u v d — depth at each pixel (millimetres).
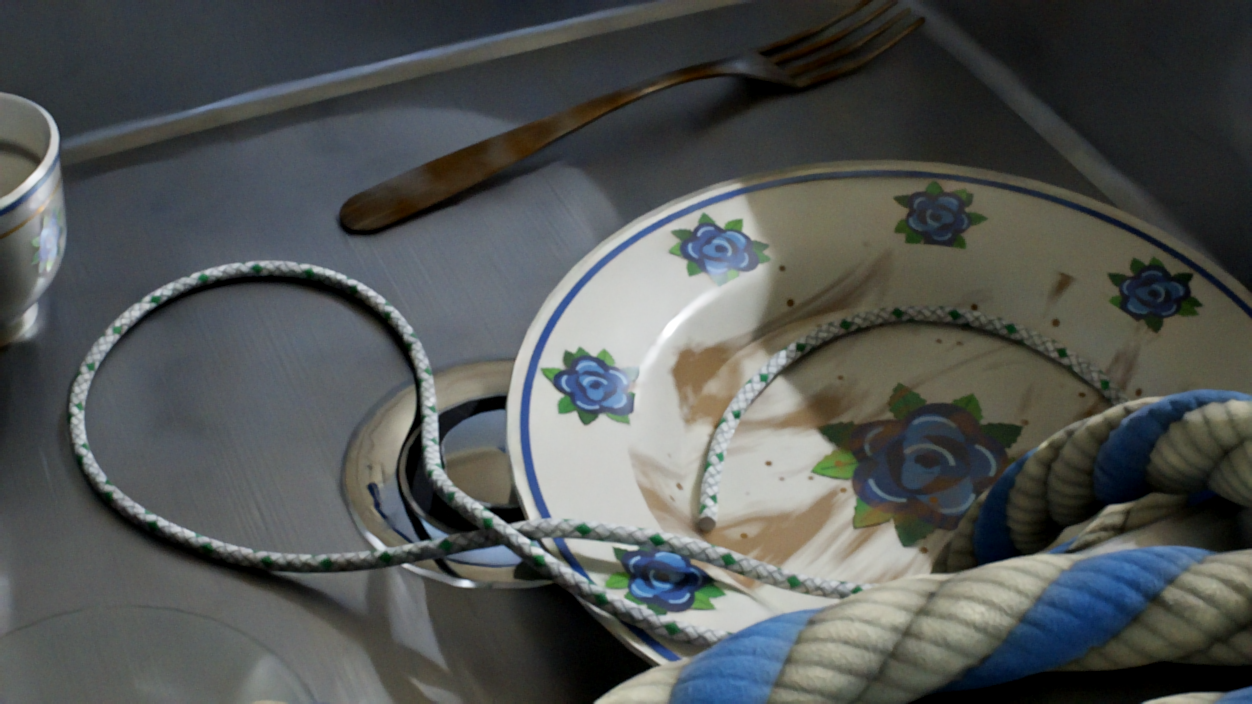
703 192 446
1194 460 173
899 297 438
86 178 488
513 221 473
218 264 458
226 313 443
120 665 357
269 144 500
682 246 432
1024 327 425
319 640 364
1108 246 435
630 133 505
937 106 518
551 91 521
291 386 423
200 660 359
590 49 539
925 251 438
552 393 392
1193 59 449
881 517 383
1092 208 444
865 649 147
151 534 386
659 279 424
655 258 429
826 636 148
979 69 532
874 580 370
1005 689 157
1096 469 193
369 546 384
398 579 377
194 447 407
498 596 374
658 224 436
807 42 544
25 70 478
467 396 420
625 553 357
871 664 148
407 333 431
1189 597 152
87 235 468
